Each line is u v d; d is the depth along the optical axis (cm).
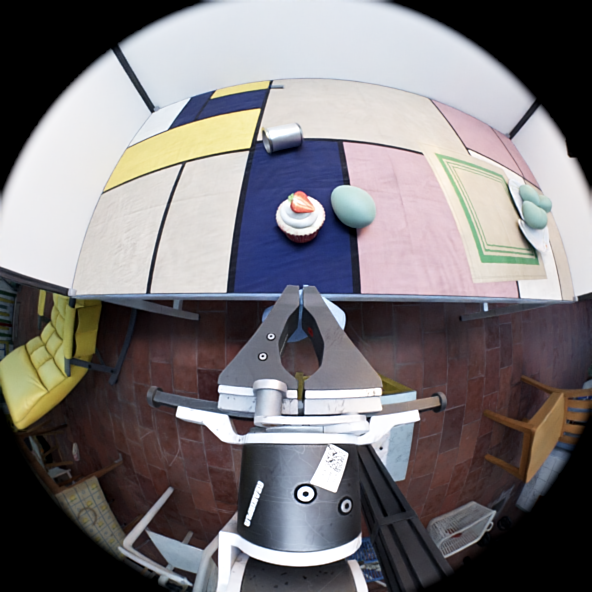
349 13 14.7
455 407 87.1
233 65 34.4
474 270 28.0
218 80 39.5
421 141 33.9
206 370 97.9
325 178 32.1
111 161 36.4
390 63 30.5
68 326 54.6
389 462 44.4
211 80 38.8
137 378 98.2
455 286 27.8
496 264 28.0
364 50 27.8
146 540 66.9
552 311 89.6
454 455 80.4
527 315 92.0
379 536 14.2
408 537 11.6
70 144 19.2
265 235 30.5
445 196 30.8
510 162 33.8
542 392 78.3
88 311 67.6
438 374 91.6
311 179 32.2
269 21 19.0
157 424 92.7
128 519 72.4
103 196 36.4
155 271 30.6
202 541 72.6
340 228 30.2
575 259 23.0
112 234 33.2
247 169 33.4
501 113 28.8
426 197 30.9
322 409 9.1
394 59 28.4
